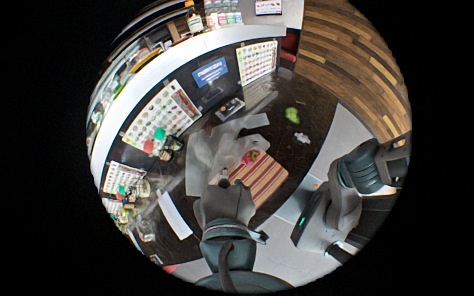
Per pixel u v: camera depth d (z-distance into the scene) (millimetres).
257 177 276
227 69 367
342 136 1004
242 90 489
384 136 591
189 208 229
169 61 168
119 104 96
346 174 157
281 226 618
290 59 1489
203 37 186
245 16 2485
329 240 109
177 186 270
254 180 272
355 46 421
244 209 102
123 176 155
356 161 112
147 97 185
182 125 366
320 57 1053
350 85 921
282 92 460
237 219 85
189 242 149
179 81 251
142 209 180
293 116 380
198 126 398
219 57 298
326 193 219
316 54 1068
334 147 953
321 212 188
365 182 82
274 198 241
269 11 1744
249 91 480
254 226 199
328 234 128
